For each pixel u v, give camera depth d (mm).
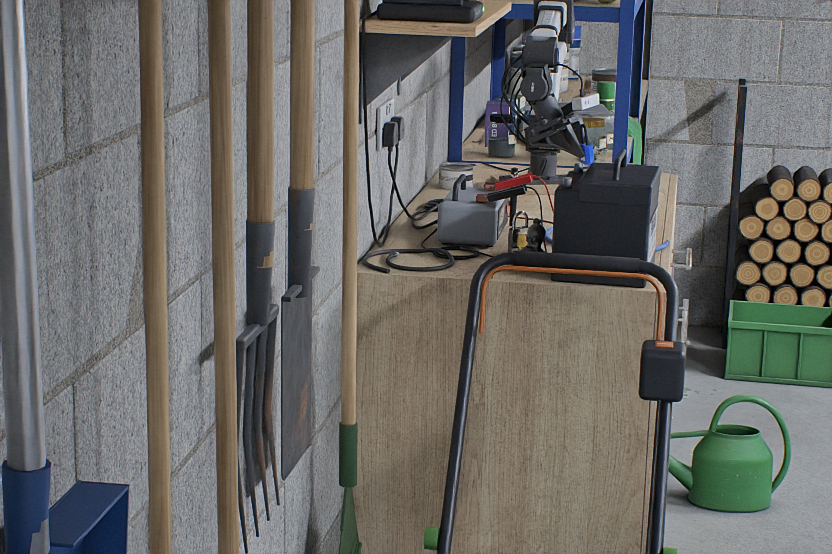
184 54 2011
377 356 3132
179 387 2074
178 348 2060
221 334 2002
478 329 3087
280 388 2611
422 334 3107
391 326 3113
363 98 3031
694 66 5922
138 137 1872
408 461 3172
